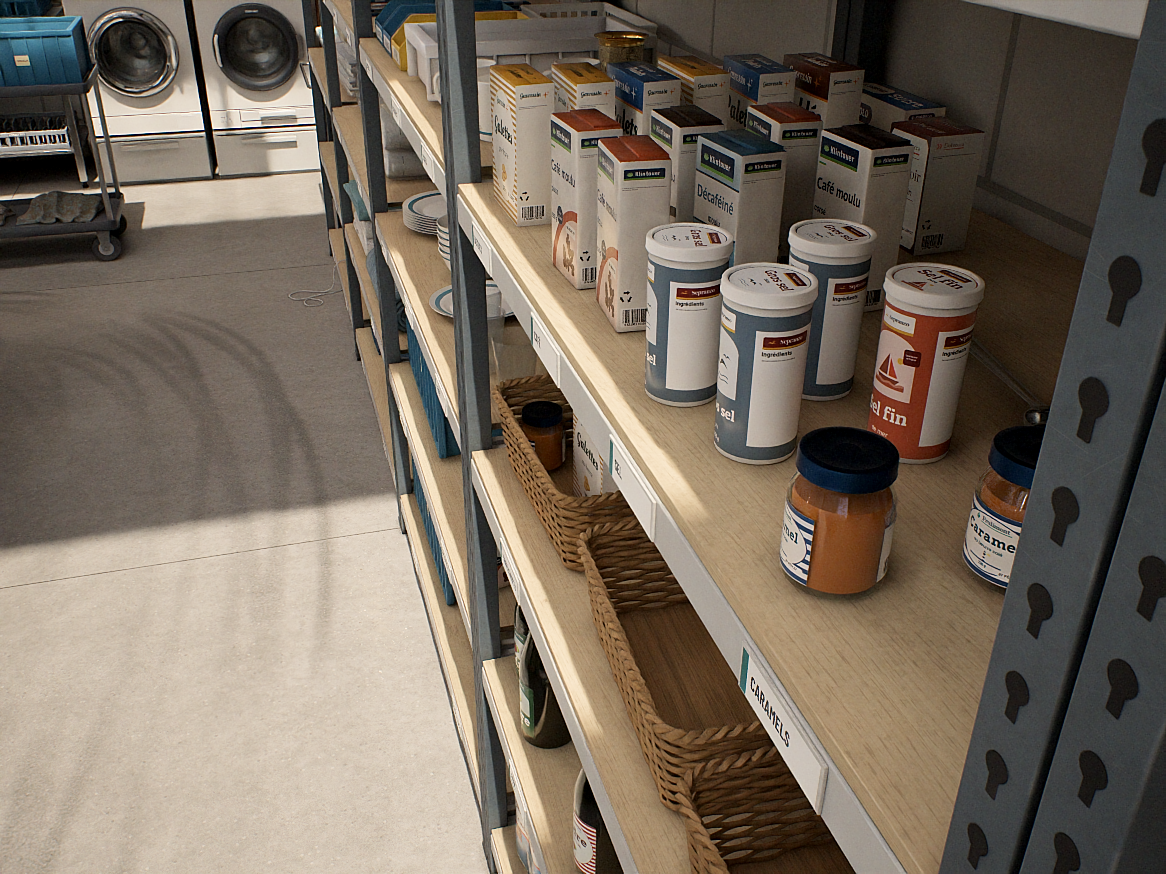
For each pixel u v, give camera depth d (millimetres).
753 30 1906
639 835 989
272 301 4589
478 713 1916
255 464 3401
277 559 2956
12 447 3488
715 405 865
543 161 1230
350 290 3941
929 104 1323
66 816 2180
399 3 2385
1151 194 296
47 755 2324
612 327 1002
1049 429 350
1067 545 349
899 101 1342
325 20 3493
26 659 2593
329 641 2656
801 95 1325
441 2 1326
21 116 6275
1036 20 1220
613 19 2011
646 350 864
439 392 1841
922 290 731
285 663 2585
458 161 1397
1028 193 1270
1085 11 314
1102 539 334
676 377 849
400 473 2972
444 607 2566
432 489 2270
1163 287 297
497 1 2329
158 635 2673
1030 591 370
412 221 2443
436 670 2566
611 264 980
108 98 5874
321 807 2203
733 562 678
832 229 843
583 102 1202
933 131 1137
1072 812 364
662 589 1265
